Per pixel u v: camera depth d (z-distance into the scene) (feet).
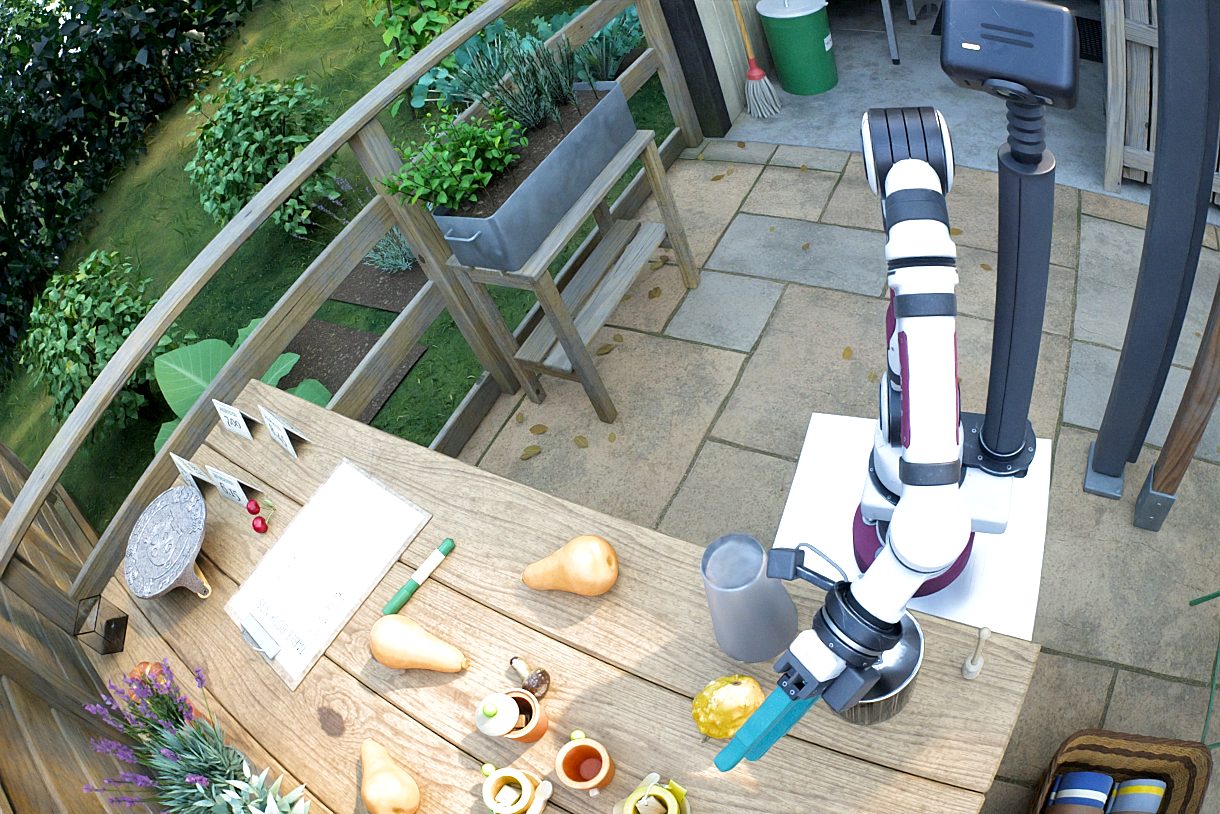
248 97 9.930
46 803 1.842
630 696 2.439
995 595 2.724
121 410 8.856
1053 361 5.632
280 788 2.517
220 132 9.722
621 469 6.481
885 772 1.963
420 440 7.798
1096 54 8.434
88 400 3.918
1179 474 3.786
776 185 8.389
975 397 5.726
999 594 2.719
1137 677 3.695
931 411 1.540
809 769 2.063
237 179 9.953
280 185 4.797
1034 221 1.673
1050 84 1.177
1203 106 2.316
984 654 2.089
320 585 3.171
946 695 2.053
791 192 8.218
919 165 1.563
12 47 10.793
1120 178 6.379
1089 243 6.288
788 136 8.987
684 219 8.477
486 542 3.071
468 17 6.022
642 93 11.391
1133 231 6.162
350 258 5.644
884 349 6.369
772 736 1.863
